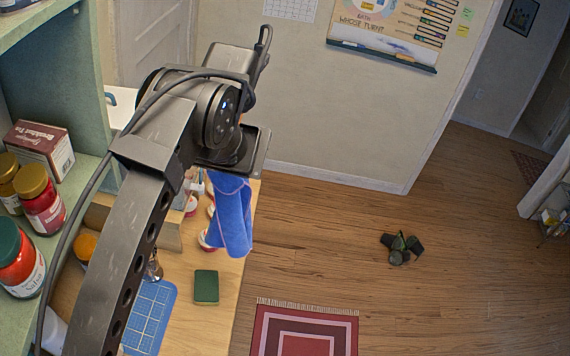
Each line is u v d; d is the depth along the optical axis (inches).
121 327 8.20
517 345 66.99
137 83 48.04
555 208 100.24
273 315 67.86
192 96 10.22
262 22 68.52
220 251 37.10
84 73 17.14
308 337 65.39
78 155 21.73
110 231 8.54
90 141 21.09
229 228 23.74
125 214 8.82
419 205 99.23
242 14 67.40
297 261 78.89
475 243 91.82
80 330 7.13
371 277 78.81
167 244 34.76
